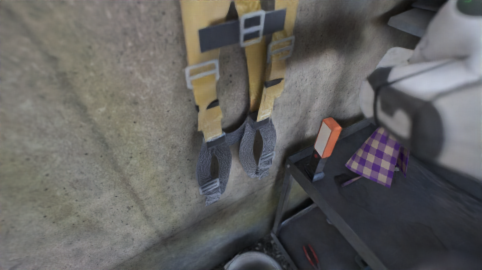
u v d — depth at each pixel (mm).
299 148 1054
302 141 1027
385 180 756
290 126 903
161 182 735
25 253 652
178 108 592
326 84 847
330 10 641
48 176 539
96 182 611
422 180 943
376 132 761
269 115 666
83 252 760
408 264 756
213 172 840
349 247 1403
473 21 351
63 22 388
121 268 932
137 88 508
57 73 424
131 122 552
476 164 228
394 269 745
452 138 238
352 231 752
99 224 715
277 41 492
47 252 686
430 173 965
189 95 584
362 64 881
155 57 486
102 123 519
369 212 854
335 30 698
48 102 446
